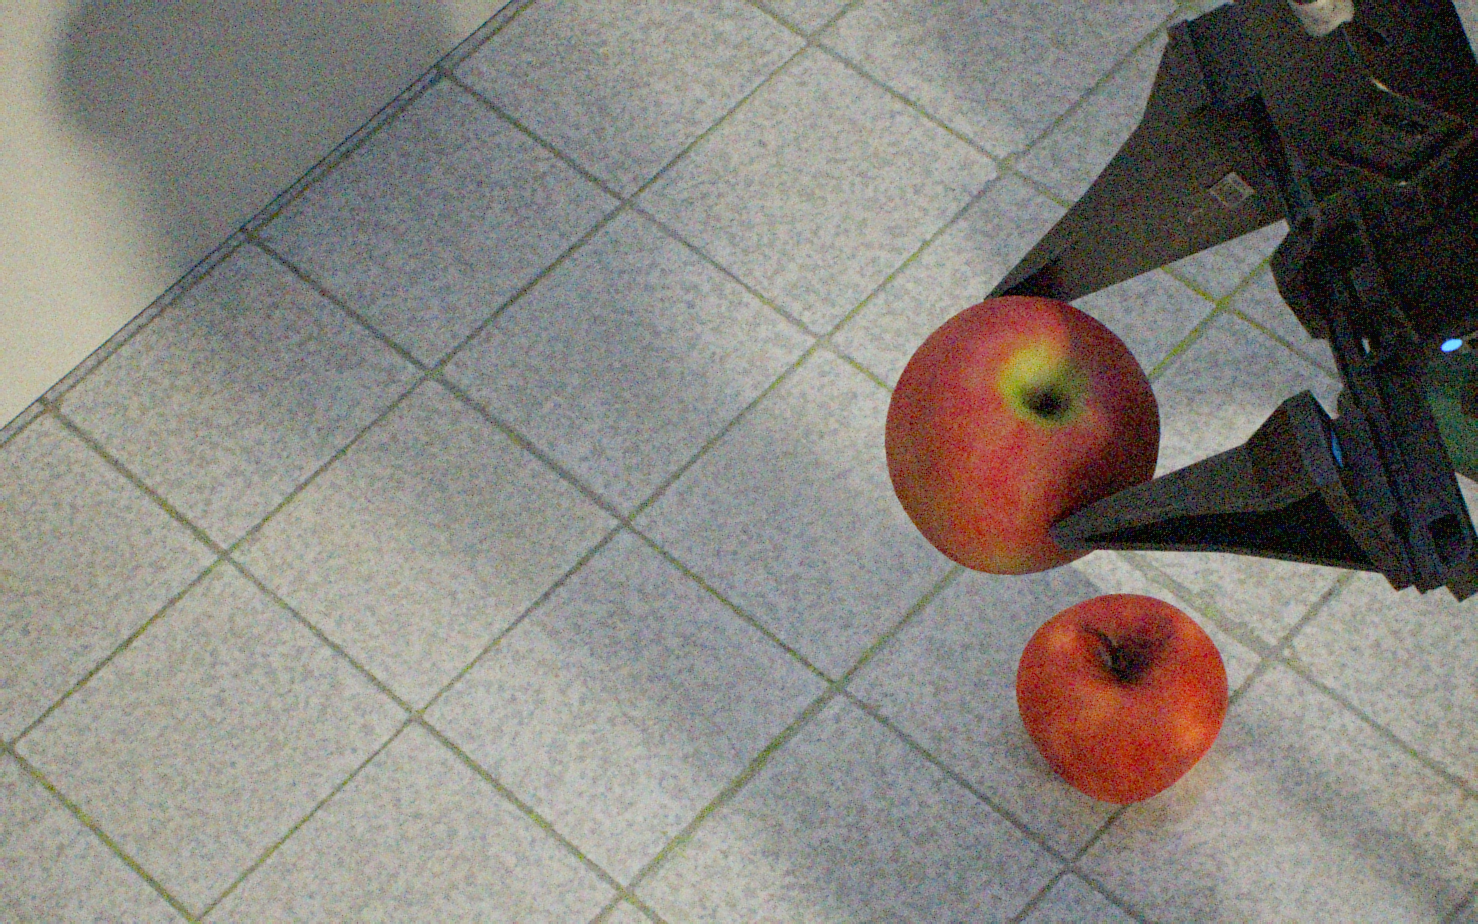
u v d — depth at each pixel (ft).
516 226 4.121
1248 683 3.628
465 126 4.224
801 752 3.651
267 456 3.971
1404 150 2.190
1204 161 2.511
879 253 4.025
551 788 3.666
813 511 3.827
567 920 3.572
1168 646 3.444
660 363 3.974
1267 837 3.521
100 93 3.822
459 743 3.713
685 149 4.156
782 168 4.119
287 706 3.769
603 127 4.193
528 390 3.977
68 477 3.991
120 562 3.911
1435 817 3.509
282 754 3.735
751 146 4.145
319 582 3.859
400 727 3.735
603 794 3.653
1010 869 3.539
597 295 4.044
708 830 3.611
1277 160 2.495
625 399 3.951
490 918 3.585
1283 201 2.479
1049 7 4.211
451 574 3.842
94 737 3.779
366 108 4.228
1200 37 2.494
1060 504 2.470
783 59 4.219
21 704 3.817
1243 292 3.923
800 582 3.775
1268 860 3.506
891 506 3.817
